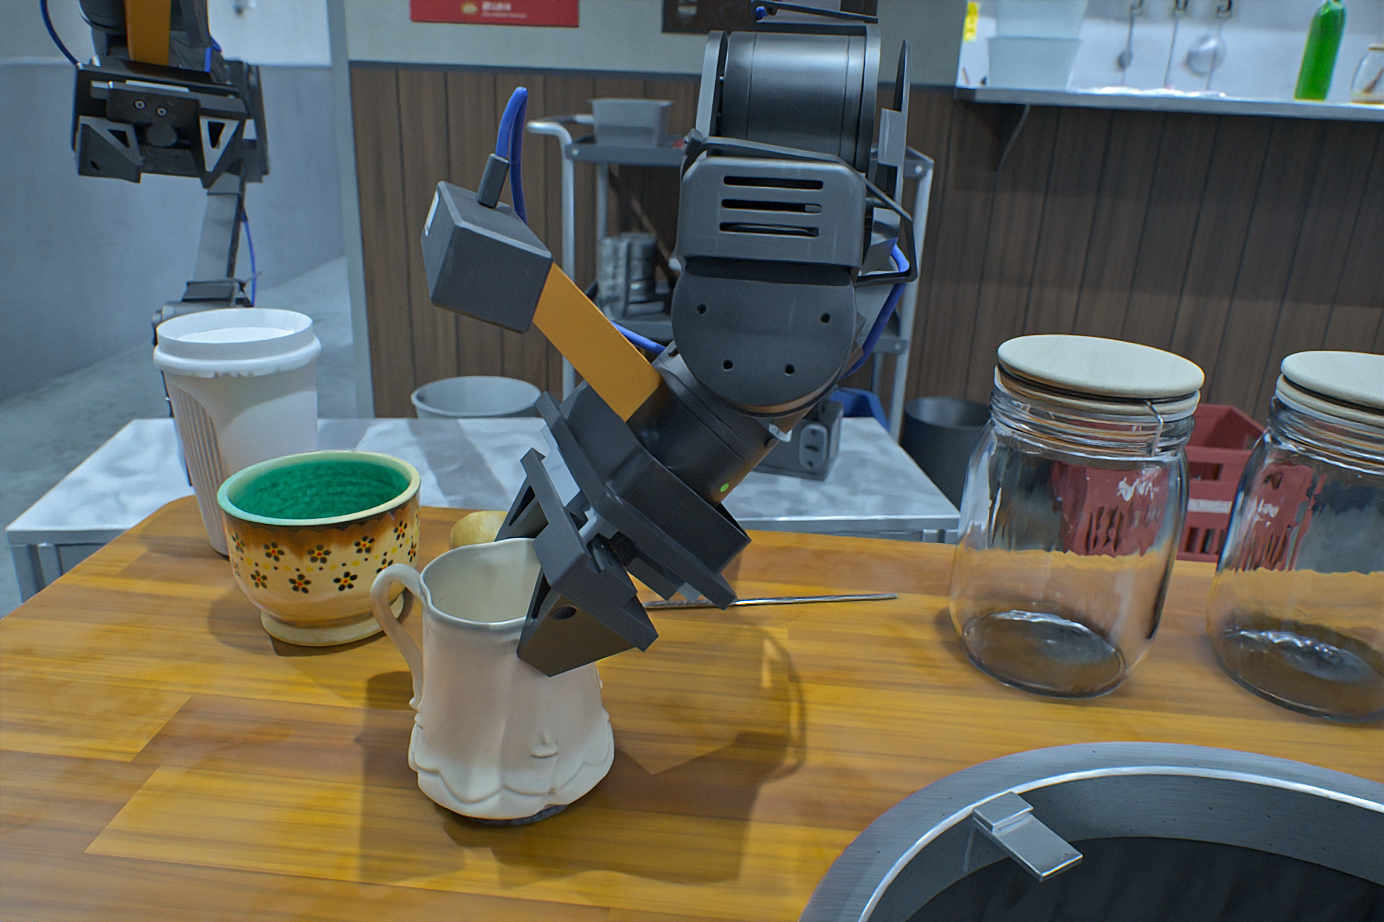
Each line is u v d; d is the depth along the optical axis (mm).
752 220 301
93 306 3413
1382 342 2431
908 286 2010
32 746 433
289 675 492
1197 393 463
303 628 512
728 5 2288
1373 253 2360
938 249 2445
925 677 513
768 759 446
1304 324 2432
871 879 377
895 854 390
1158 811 453
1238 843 454
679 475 368
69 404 3013
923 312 2503
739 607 573
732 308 309
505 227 315
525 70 2380
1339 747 470
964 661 528
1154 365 472
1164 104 2068
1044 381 454
